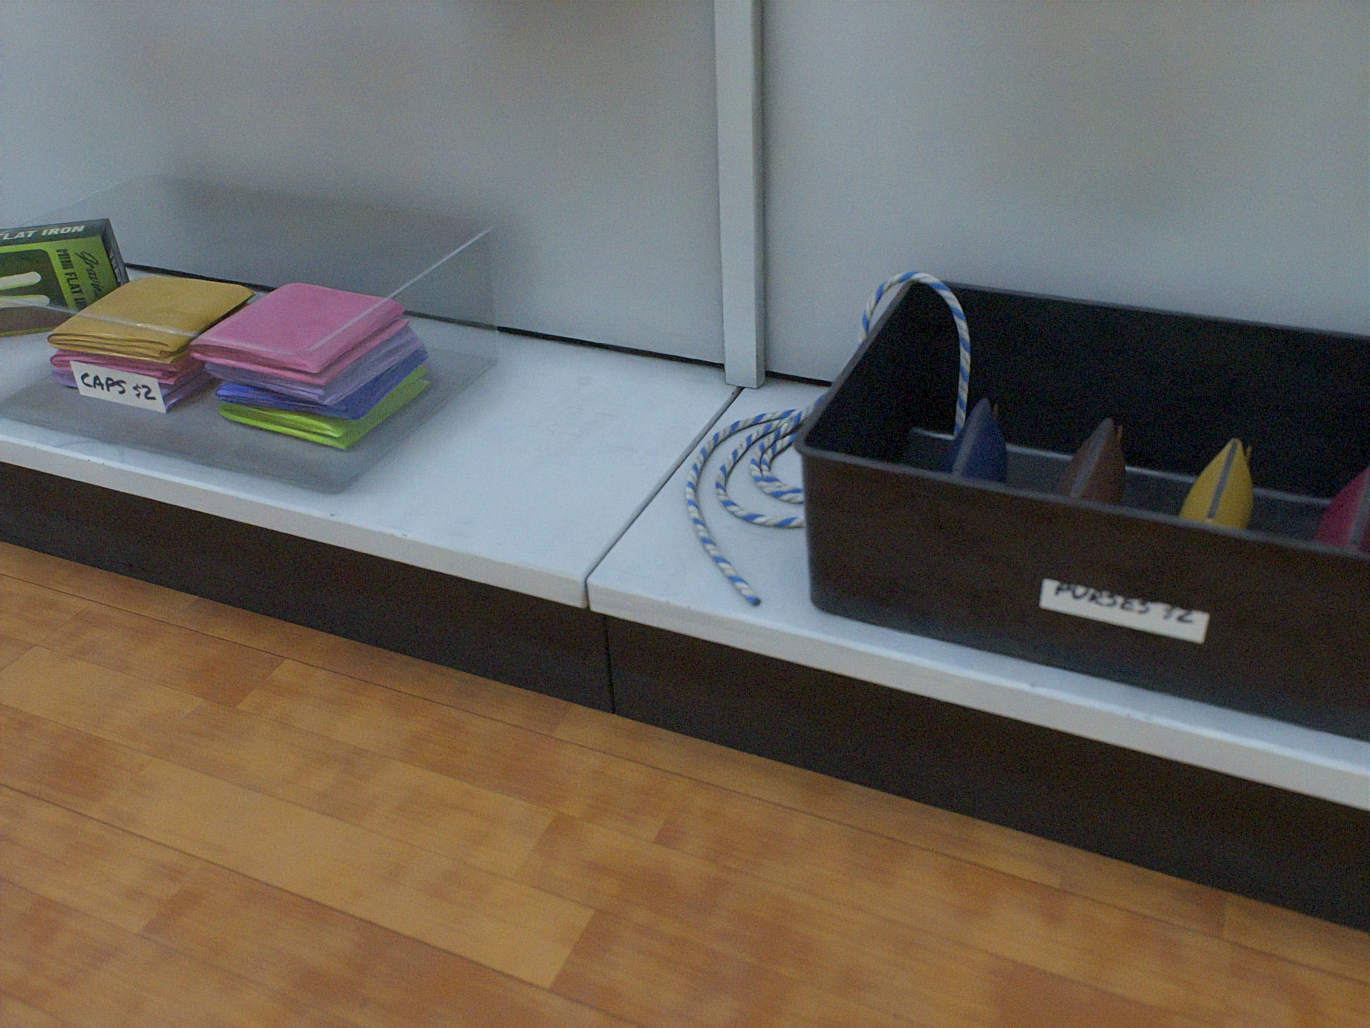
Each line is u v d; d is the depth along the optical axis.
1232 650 0.699
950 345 0.948
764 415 1.021
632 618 0.859
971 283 0.957
